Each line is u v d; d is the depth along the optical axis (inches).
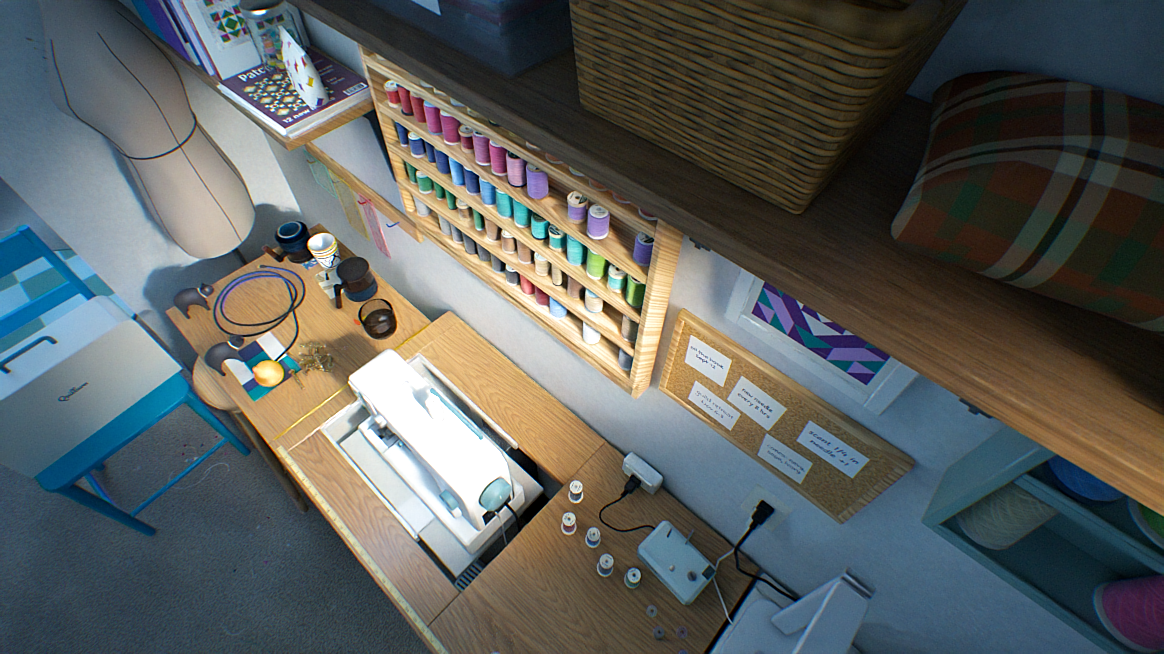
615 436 50.22
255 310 60.64
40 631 67.04
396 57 19.32
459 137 36.57
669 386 37.53
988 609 28.83
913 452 26.16
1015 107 11.87
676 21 12.28
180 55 45.33
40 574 71.06
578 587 43.44
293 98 39.92
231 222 62.33
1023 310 11.94
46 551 72.82
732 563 44.55
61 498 77.23
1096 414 10.37
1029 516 20.46
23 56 53.13
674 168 14.95
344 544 73.67
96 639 66.55
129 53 48.49
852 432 27.38
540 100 17.00
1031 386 10.75
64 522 75.18
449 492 43.38
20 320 63.64
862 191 14.41
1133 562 21.22
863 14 9.64
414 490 48.59
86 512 76.04
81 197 62.72
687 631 41.51
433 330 59.06
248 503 76.98
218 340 58.11
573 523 44.47
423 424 43.45
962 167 11.07
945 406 23.38
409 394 45.11
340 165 59.25
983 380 10.84
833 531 34.71
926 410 24.20
